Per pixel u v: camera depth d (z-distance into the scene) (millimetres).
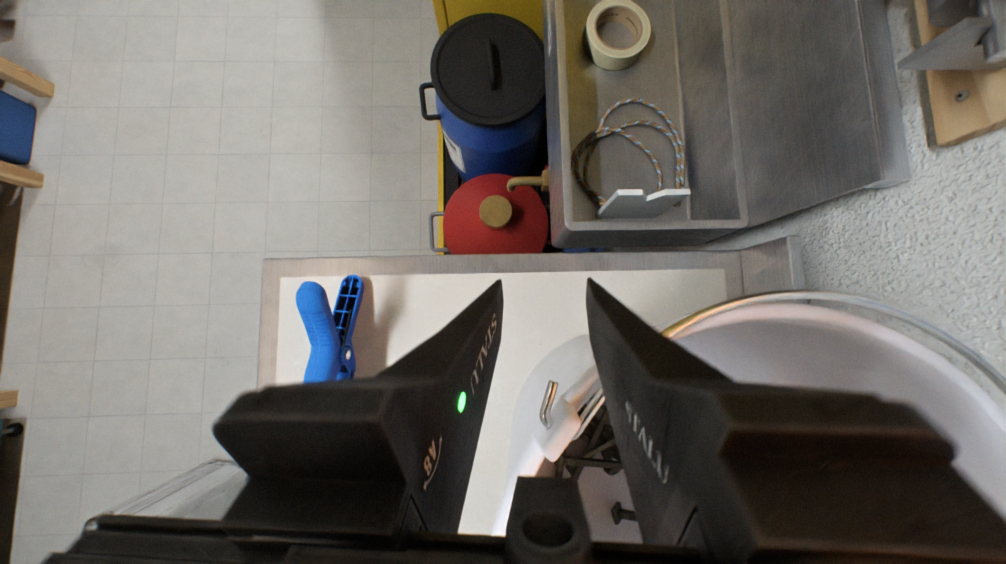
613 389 96
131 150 1372
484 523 431
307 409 52
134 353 1293
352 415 50
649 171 588
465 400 88
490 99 808
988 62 212
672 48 613
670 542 67
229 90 1412
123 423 1266
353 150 1404
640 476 82
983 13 209
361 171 1396
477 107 804
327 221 1370
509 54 821
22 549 1212
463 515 432
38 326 1291
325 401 53
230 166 1379
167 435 1267
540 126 936
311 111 1415
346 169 1395
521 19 900
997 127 250
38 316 1295
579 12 614
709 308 176
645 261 475
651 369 73
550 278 467
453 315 457
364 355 448
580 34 610
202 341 1306
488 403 447
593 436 403
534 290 464
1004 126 248
